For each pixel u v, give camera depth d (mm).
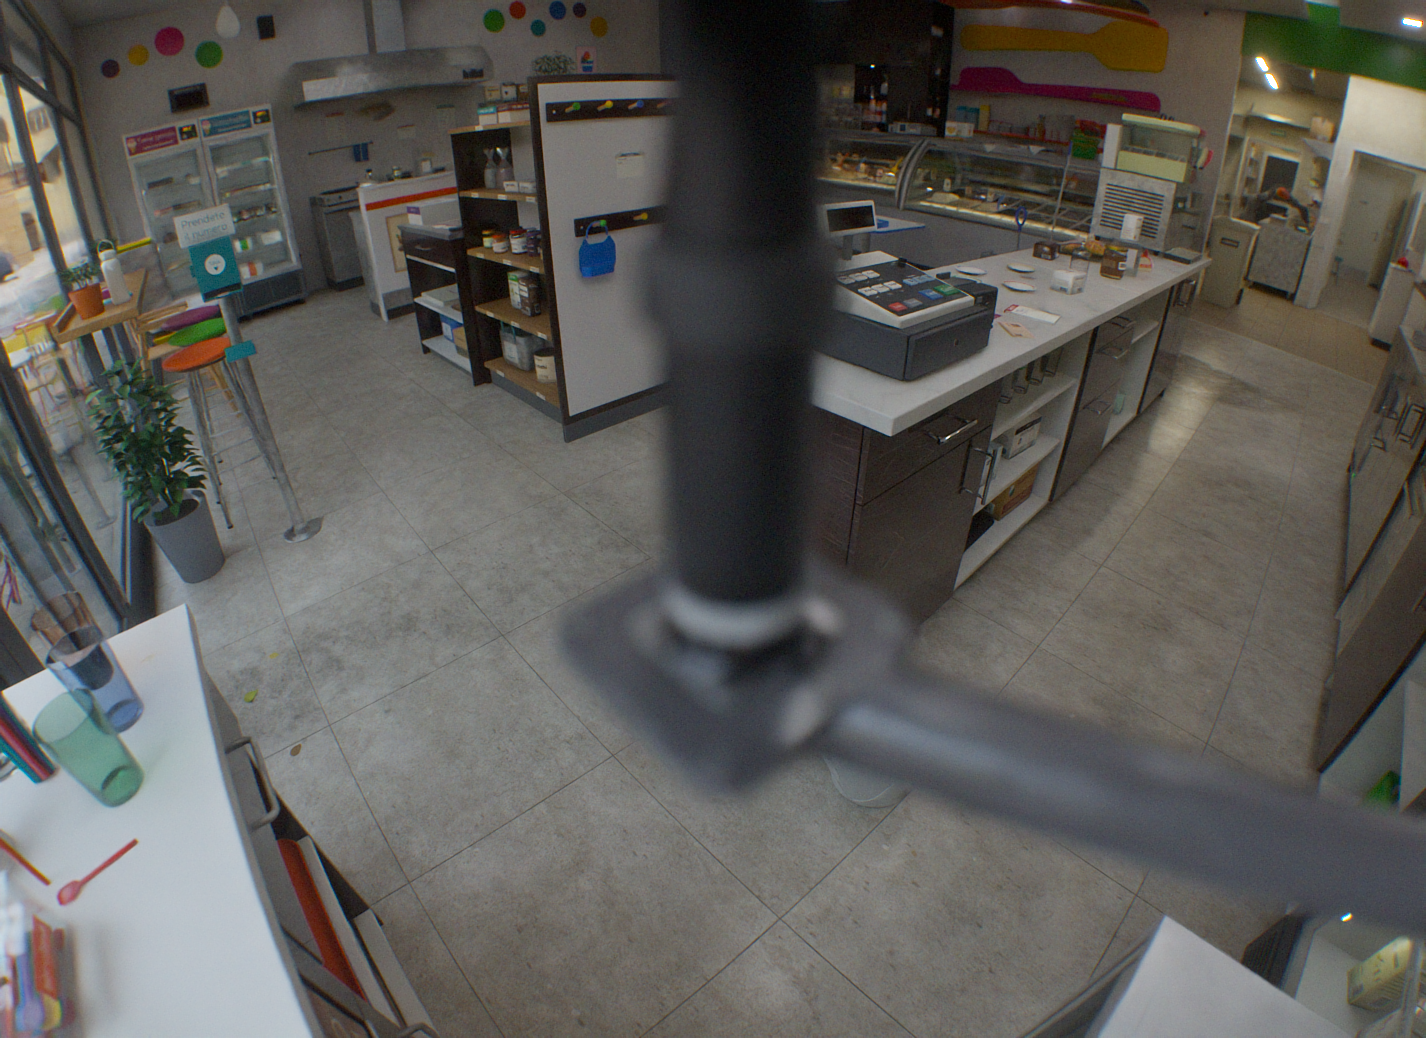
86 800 497
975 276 2143
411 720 1738
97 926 395
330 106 5650
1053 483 2375
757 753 114
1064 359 2141
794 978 1173
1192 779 102
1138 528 2450
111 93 4169
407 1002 1034
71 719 579
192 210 5121
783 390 98
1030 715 118
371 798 1518
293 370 4214
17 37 2536
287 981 392
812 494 117
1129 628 1973
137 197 4340
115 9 3610
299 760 1598
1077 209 5461
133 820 488
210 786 532
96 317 1856
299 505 2697
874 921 1266
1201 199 5814
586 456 2985
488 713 1769
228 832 494
